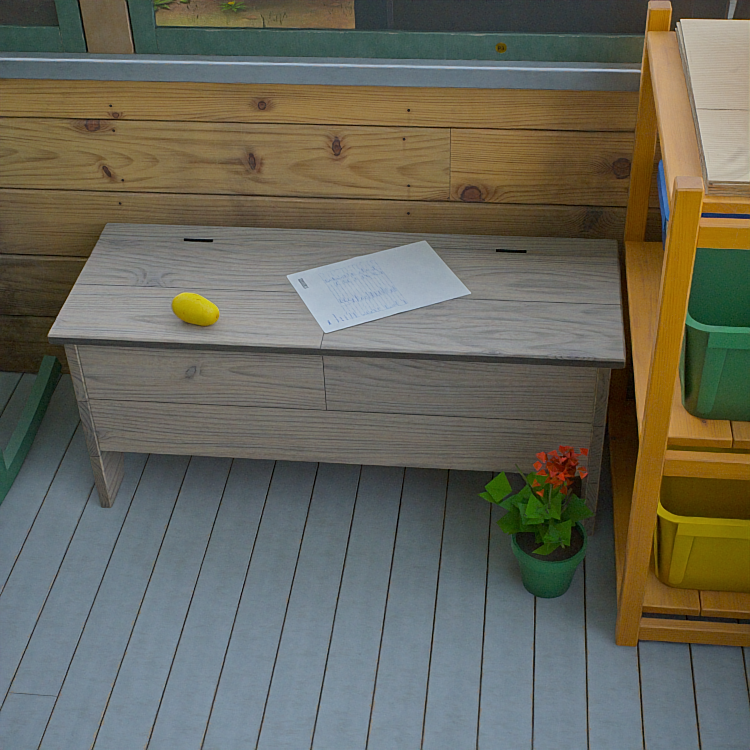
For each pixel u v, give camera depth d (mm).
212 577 2441
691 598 2270
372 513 2566
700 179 1716
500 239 2527
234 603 2387
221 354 2317
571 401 2293
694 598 2270
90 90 2489
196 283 2436
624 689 2204
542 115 2414
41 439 2780
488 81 2351
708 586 2272
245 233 2575
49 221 2694
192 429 2441
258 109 2473
